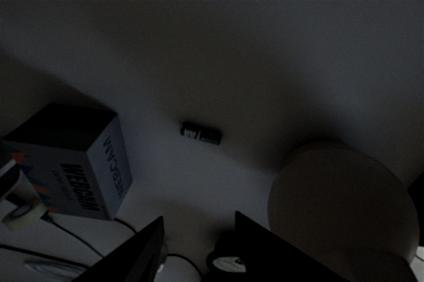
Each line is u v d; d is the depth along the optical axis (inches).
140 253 3.26
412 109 9.39
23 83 10.27
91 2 7.91
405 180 11.99
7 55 9.47
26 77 10.05
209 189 13.90
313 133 10.60
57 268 24.68
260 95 9.62
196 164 12.61
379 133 10.28
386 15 7.38
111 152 10.74
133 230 17.82
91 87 10.09
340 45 8.08
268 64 8.75
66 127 9.63
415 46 7.89
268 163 12.08
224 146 11.60
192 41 8.46
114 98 10.35
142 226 17.54
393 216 7.14
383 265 6.56
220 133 11.09
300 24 7.77
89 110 10.72
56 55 9.27
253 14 7.71
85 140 9.16
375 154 11.06
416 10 7.24
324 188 7.78
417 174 11.65
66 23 8.43
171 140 11.66
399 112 9.53
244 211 15.04
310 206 7.79
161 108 10.47
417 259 18.40
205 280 22.49
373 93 9.10
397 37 7.76
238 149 11.64
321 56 8.38
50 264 24.65
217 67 9.01
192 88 9.69
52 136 9.13
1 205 17.40
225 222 16.10
